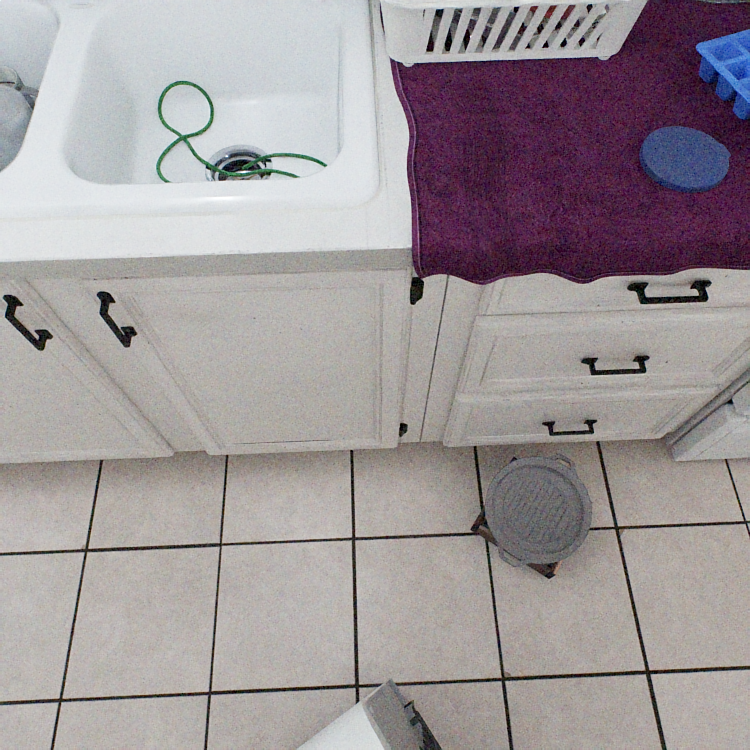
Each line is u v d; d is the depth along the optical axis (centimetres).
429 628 140.1
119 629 140.0
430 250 75.7
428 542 148.9
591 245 75.8
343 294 90.1
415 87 88.4
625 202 78.6
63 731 130.9
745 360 113.2
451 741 130.1
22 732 130.8
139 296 88.4
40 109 84.3
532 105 86.7
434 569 146.1
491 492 144.0
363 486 155.3
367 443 144.4
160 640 139.0
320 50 103.1
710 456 151.0
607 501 153.5
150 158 104.5
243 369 109.7
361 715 53.7
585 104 86.8
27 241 76.3
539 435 145.1
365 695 134.0
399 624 140.5
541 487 146.6
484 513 146.3
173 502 153.4
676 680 135.3
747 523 151.1
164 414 128.9
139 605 142.4
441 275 88.9
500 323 98.6
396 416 130.3
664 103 87.0
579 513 143.6
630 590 144.0
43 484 155.5
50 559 147.1
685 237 76.1
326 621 140.8
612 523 151.0
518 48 89.1
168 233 76.9
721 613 141.6
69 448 140.7
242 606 142.3
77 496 154.1
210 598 143.1
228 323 95.8
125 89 101.7
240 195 77.2
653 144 81.8
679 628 140.1
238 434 137.4
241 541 149.1
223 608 142.1
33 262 75.5
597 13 84.2
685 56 91.6
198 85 108.6
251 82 108.6
